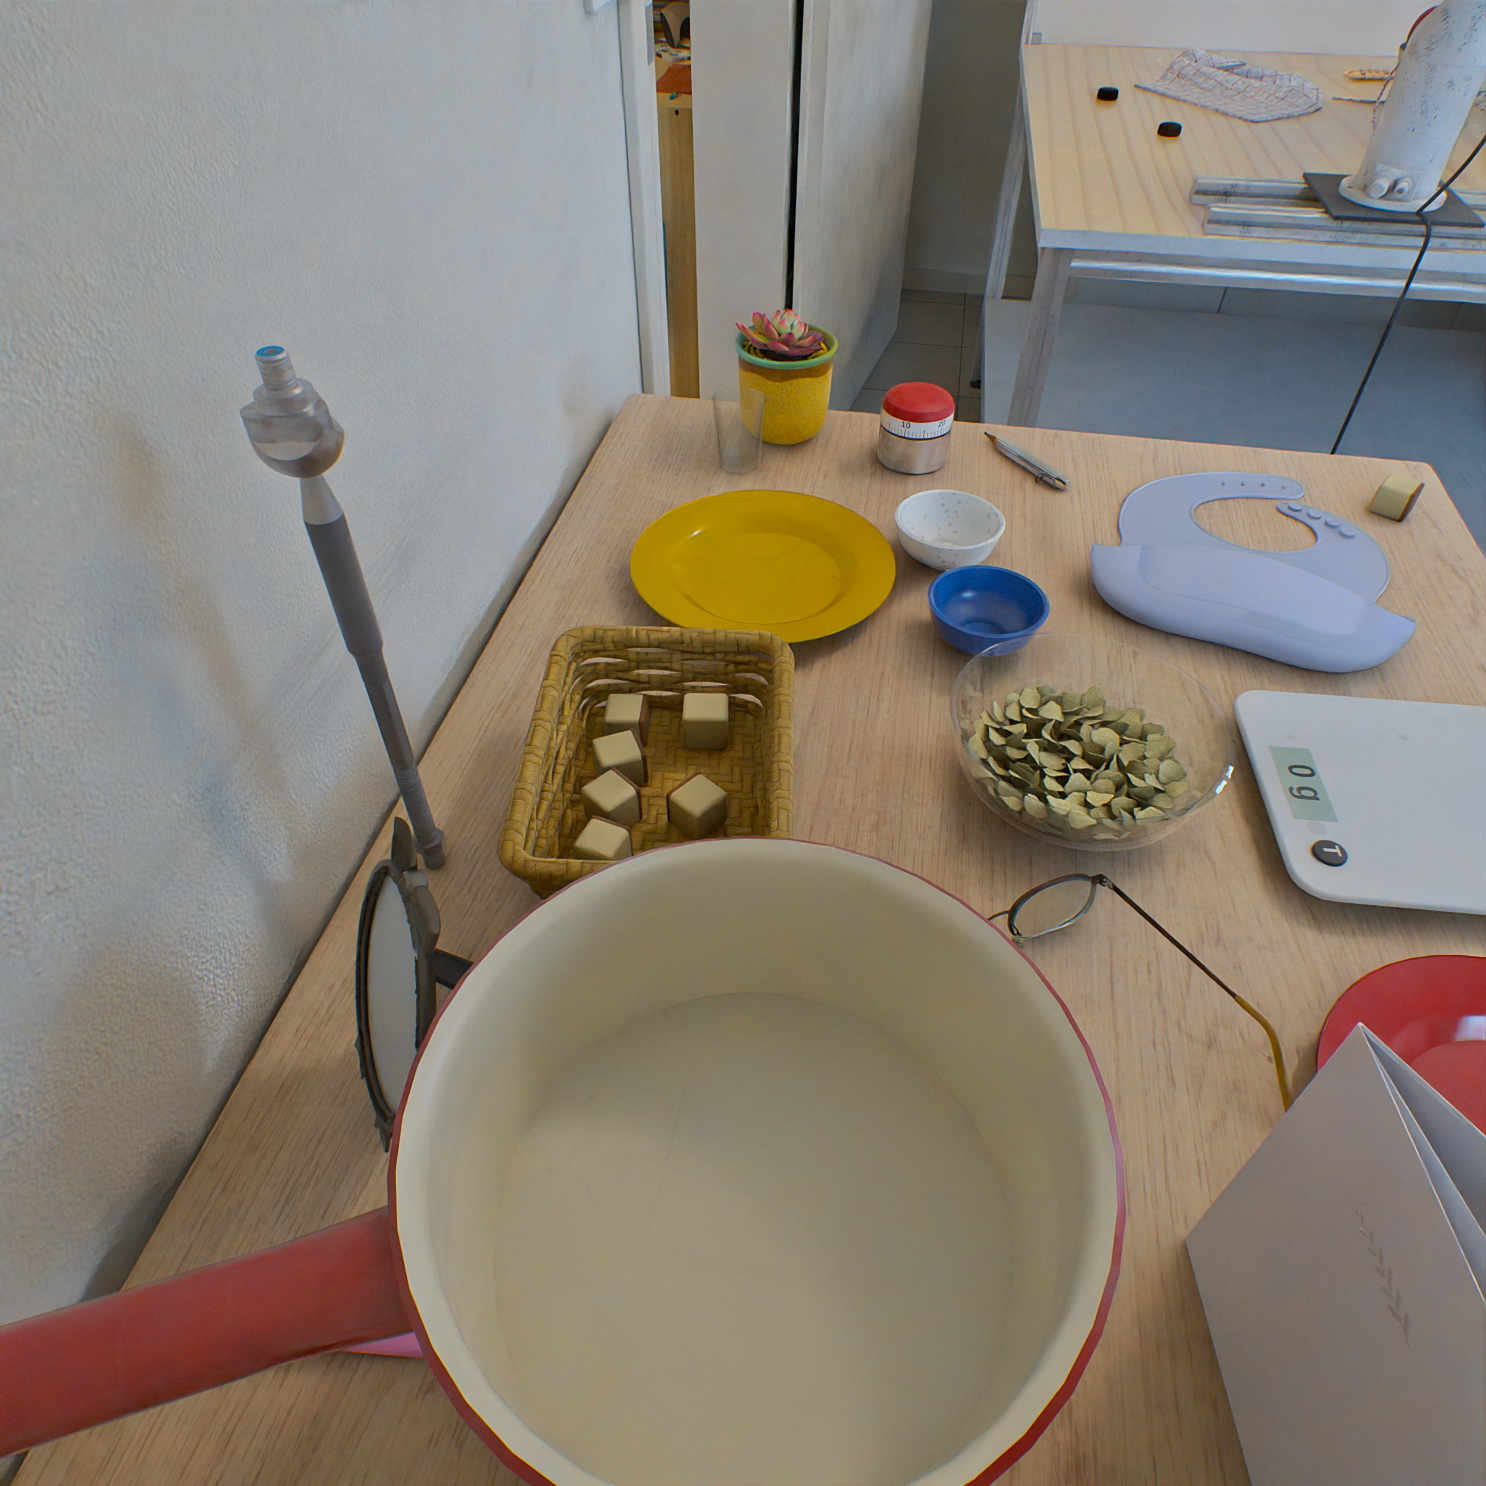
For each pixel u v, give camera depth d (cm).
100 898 41.7
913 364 277.1
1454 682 70.9
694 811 57.8
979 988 34.0
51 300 35.7
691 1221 33.9
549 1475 22.6
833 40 175.8
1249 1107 48.9
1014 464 91.8
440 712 71.8
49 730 38.0
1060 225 137.6
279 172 46.9
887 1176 35.0
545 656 72.6
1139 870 59.1
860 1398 30.3
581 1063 37.9
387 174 56.0
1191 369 223.0
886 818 61.9
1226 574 73.4
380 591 61.2
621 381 105.0
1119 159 158.9
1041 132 169.4
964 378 271.2
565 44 78.7
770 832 53.3
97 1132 43.2
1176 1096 49.3
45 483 36.4
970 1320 31.8
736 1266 32.9
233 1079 52.6
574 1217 34.0
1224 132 169.8
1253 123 173.8
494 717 68.1
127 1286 43.2
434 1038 30.2
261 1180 46.3
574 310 88.3
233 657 48.2
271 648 51.1
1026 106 184.4
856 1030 38.9
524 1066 35.6
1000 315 243.3
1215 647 73.5
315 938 58.9
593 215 90.0
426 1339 24.5
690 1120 36.3
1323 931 56.1
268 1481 38.4
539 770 56.7
